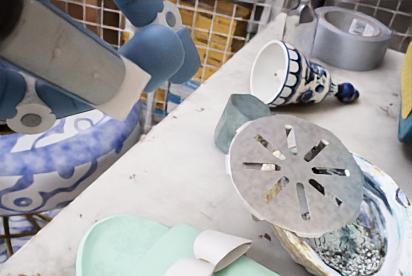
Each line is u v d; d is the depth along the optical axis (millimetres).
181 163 387
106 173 361
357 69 595
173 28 193
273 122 349
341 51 581
